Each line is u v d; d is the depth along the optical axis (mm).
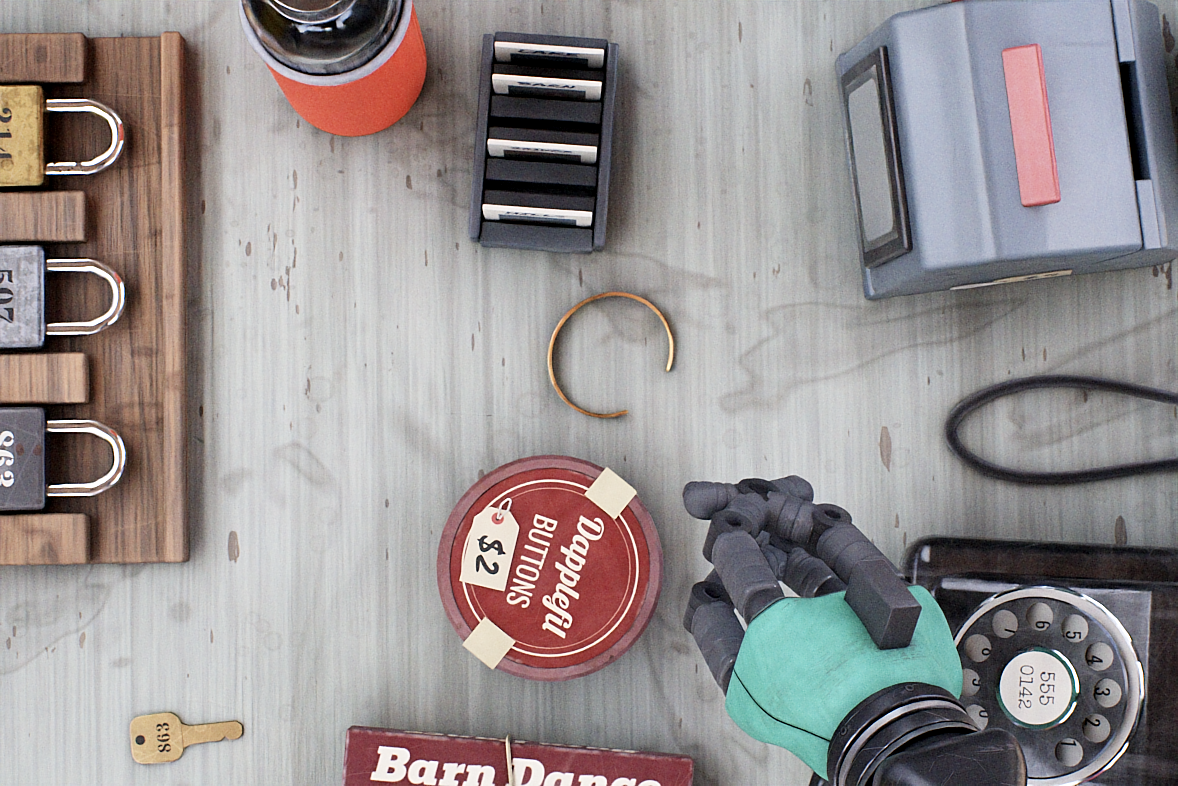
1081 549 1172
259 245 1212
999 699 1135
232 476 1206
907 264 1132
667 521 1207
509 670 1163
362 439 1208
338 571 1204
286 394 1209
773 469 1210
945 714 965
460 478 1207
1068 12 1122
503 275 1213
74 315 1201
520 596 1165
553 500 1168
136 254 1203
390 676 1202
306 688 1201
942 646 1018
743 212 1216
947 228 1106
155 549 1196
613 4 1221
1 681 1199
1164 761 1118
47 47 1196
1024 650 1133
